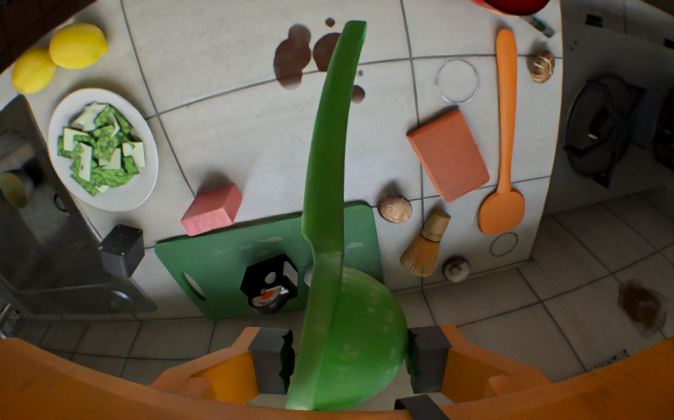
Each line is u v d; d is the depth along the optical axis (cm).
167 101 28.5
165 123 30.0
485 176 34.0
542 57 24.7
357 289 7.5
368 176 36.4
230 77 27.8
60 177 30.0
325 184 9.3
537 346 34.6
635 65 28.5
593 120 35.8
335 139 9.8
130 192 33.6
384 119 32.0
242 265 42.7
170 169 33.6
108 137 27.2
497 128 33.0
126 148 28.9
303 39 26.0
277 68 27.7
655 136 36.4
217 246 40.2
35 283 49.7
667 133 35.7
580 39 27.6
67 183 30.8
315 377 5.8
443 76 29.0
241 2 22.9
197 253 40.8
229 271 43.3
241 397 6.7
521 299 42.9
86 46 19.2
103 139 27.1
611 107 30.0
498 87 29.6
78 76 24.3
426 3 23.8
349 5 24.0
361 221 39.1
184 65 26.3
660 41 30.4
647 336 26.9
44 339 50.1
